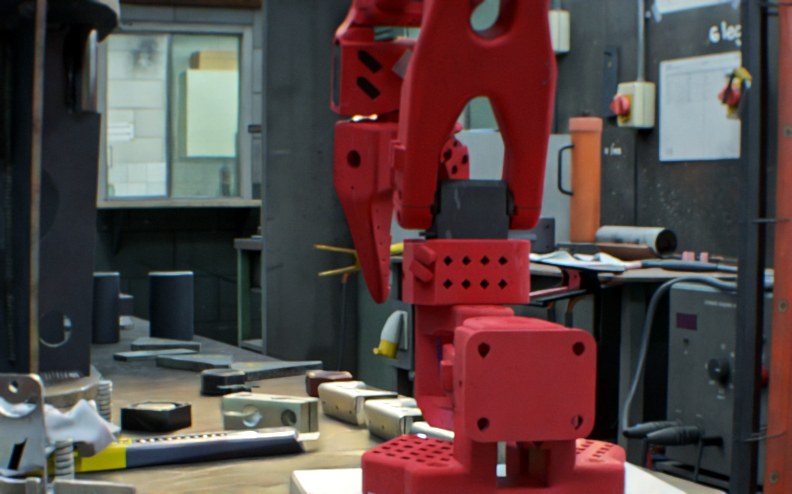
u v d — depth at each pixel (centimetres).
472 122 485.6
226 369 103.3
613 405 455.6
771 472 238.6
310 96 504.6
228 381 100.7
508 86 58.7
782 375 235.9
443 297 60.9
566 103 468.7
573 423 55.0
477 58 57.8
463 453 54.9
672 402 297.3
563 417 54.0
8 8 89.7
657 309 329.1
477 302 61.3
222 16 671.0
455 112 58.7
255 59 681.2
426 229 61.7
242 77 683.2
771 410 236.3
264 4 494.9
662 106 416.8
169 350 128.5
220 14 670.4
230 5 669.3
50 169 100.2
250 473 71.0
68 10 91.9
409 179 59.8
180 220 679.3
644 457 284.1
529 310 350.4
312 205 511.5
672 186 416.0
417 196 60.2
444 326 61.8
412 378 469.5
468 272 61.0
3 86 97.8
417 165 59.5
